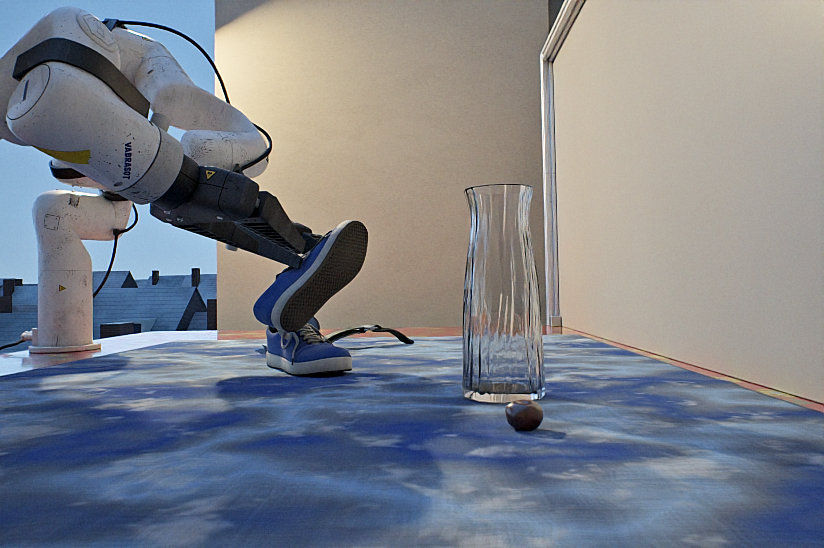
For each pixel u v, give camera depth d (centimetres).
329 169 203.3
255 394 64.2
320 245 82.4
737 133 69.1
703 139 77.8
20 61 53.9
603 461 37.8
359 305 201.7
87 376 81.3
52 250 118.4
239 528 28.1
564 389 63.9
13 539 27.3
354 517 29.3
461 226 201.7
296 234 72.3
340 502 31.4
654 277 96.1
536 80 202.5
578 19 141.7
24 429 49.5
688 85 82.0
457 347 111.7
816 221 55.2
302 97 204.2
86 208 122.2
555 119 170.2
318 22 204.8
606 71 120.1
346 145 203.4
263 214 63.8
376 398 61.2
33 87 50.5
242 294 202.8
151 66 102.2
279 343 84.4
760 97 64.2
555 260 170.4
